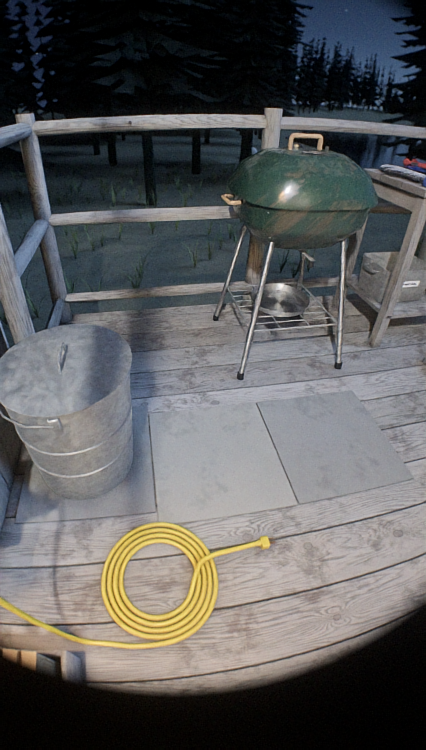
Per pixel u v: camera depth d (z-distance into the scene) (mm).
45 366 815
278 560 790
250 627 664
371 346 1514
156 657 614
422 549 771
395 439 1084
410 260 1273
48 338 914
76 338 912
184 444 1093
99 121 1260
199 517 889
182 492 953
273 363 1433
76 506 914
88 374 792
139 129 1299
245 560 795
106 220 1472
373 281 1512
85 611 694
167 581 756
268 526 867
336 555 789
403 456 1026
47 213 1420
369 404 1223
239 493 947
